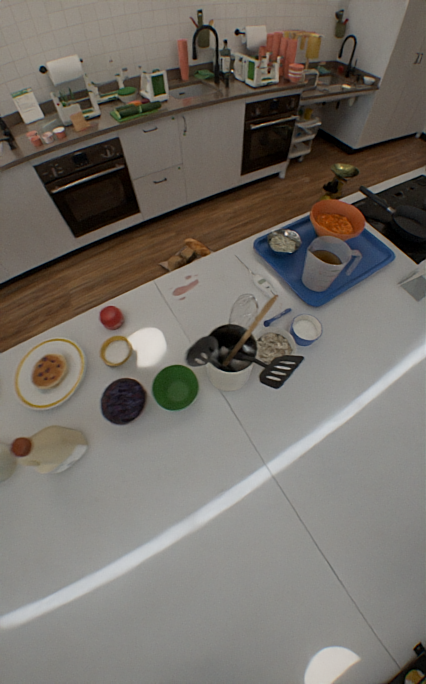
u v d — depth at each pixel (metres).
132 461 0.597
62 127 1.459
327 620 0.439
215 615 0.451
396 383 0.681
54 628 0.424
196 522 0.536
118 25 1.500
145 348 0.739
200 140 1.934
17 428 0.629
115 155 1.692
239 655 0.412
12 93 1.501
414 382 0.682
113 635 0.427
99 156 1.642
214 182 2.326
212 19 1.657
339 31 2.158
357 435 0.620
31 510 0.539
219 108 1.800
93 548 0.508
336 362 0.714
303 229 0.968
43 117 1.677
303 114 2.399
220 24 1.784
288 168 2.842
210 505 0.553
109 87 1.788
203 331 0.765
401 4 1.655
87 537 0.518
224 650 0.417
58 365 0.686
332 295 0.798
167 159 1.922
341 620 0.437
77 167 1.619
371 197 0.984
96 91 1.647
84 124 1.520
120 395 0.628
